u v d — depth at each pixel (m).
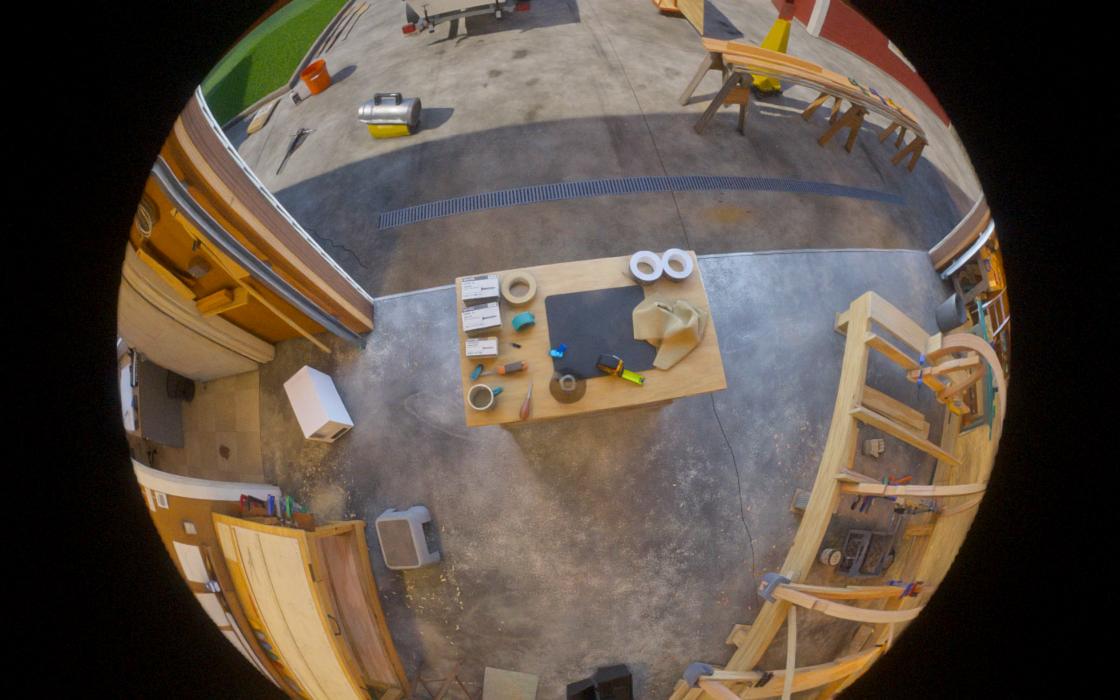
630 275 1.522
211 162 0.781
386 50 3.254
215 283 1.432
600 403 1.409
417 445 2.197
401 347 2.349
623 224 2.569
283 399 2.249
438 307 2.416
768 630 1.543
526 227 2.560
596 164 2.704
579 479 2.157
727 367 2.322
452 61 3.101
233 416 2.201
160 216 0.772
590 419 2.245
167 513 0.821
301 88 3.180
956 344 1.532
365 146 2.802
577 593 1.977
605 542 2.061
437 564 2.011
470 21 3.356
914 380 1.845
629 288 1.518
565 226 2.562
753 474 2.150
